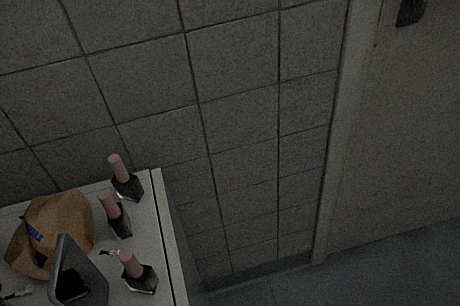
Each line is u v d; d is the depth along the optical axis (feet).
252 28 2.206
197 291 2.768
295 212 3.842
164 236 2.136
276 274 4.800
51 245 2.000
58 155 2.536
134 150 2.674
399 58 2.707
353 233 4.604
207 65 2.313
